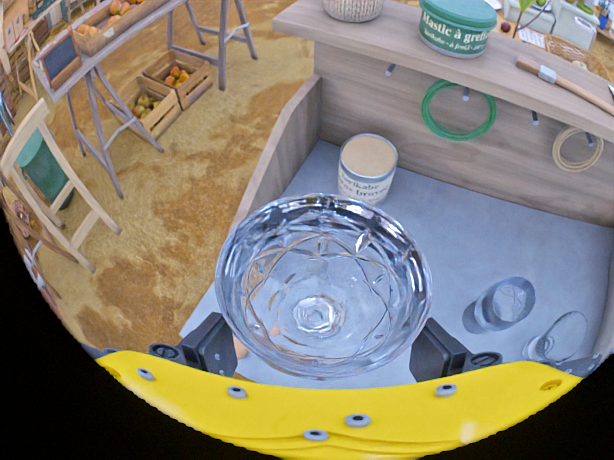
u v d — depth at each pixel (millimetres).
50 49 689
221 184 1457
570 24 1207
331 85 571
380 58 360
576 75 357
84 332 538
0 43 1453
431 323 96
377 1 372
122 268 983
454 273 458
